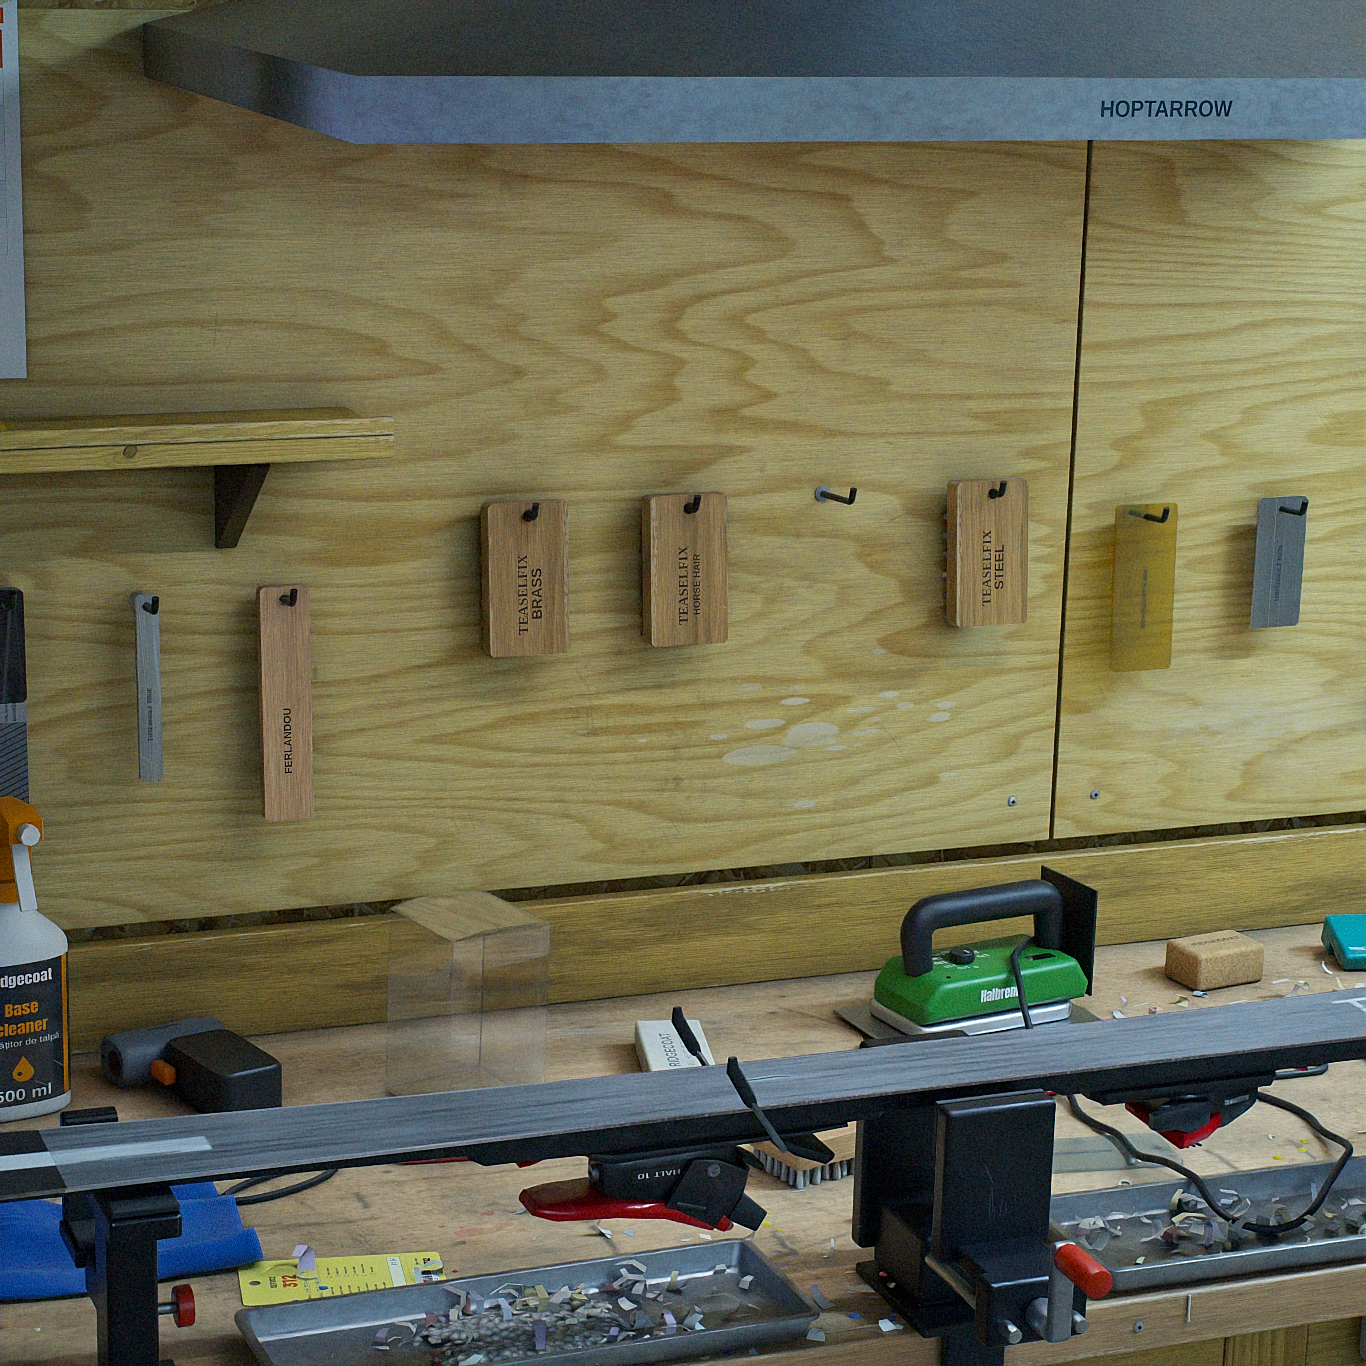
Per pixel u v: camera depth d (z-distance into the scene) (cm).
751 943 282.3
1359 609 299.5
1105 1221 232.0
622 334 266.6
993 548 278.2
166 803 262.0
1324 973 290.1
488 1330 212.6
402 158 256.3
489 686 269.8
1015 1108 211.1
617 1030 271.1
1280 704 298.8
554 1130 203.3
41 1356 209.5
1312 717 300.5
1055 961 273.1
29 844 240.2
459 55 197.7
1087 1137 250.7
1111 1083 218.0
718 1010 276.5
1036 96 208.8
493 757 271.4
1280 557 291.5
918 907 268.9
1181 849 296.3
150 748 256.2
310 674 259.6
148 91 247.8
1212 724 296.7
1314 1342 241.8
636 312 266.6
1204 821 298.9
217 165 251.1
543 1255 226.8
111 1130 200.5
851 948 286.1
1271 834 300.4
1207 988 284.2
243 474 247.5
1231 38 220.8
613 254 264.6
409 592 265.2
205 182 251.1
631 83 198.7
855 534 278.8
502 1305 214.1
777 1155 240.2
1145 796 295.9
